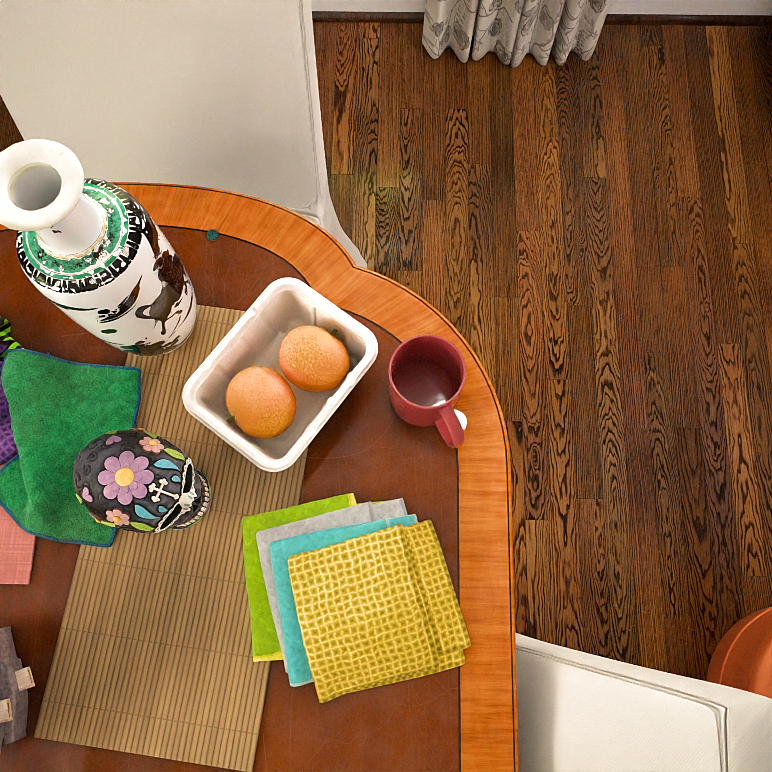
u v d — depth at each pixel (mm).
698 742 548
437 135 1779
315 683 732
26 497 792
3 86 1014
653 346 1633
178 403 824
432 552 774
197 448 810
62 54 957
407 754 730
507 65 1829
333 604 734
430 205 1729
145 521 692
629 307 1658
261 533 764
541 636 1475
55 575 779
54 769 729
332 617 731
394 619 733
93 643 757
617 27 1856
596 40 1759
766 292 1664
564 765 720
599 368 1621
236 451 809
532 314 1655
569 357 1629
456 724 737
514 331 1645
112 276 618
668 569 1507
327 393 824
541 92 1808
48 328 852
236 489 798
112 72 976
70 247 599
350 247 1504
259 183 1140
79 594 770
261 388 744
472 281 1678
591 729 685
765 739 532
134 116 1038
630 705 633
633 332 1642
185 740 733
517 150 1766
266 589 762
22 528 782
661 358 1625
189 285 767
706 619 1480
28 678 734
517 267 1687
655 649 1466
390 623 732
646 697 615
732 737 529
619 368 1620
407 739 734
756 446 1572
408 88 1814
